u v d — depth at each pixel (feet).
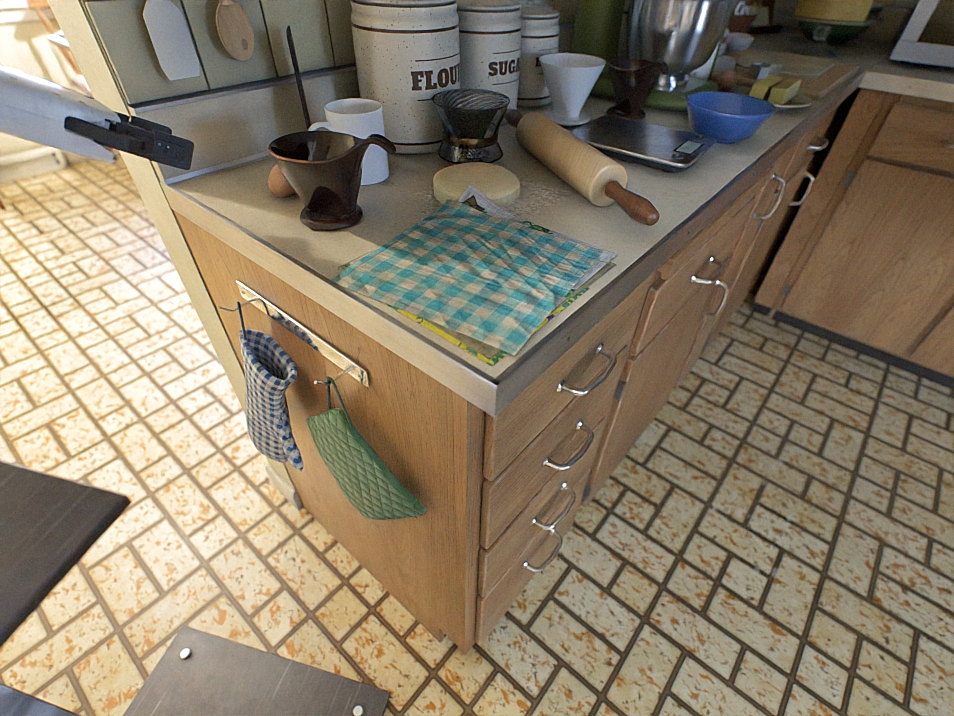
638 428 4.249
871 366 5.963
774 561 4.088
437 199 2.215
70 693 3.277
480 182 2.183
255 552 4.032
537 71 3.189
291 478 4.006
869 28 5.742
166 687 3.282
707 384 5.654
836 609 3.810
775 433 5.129
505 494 2.078
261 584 3.841
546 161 2.423
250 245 1.959
